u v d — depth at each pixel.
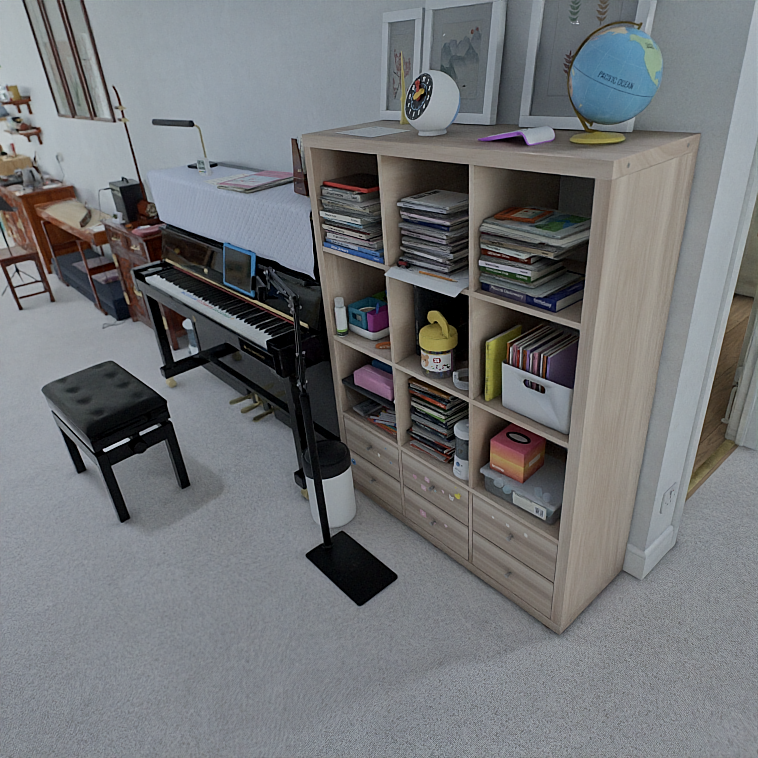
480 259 1.581
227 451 2.946
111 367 2.739
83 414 2.390
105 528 2.520
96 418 2.358
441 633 1.955
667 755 1.580
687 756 1.575
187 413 3.291
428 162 1.837
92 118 4.547
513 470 1.845
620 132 1.500
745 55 1.307
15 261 4.775
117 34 3.681
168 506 2.614
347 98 2.320
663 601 2.000
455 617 2.005
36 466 2.953
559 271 1.561
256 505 2.577
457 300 2.114
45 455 3.032
